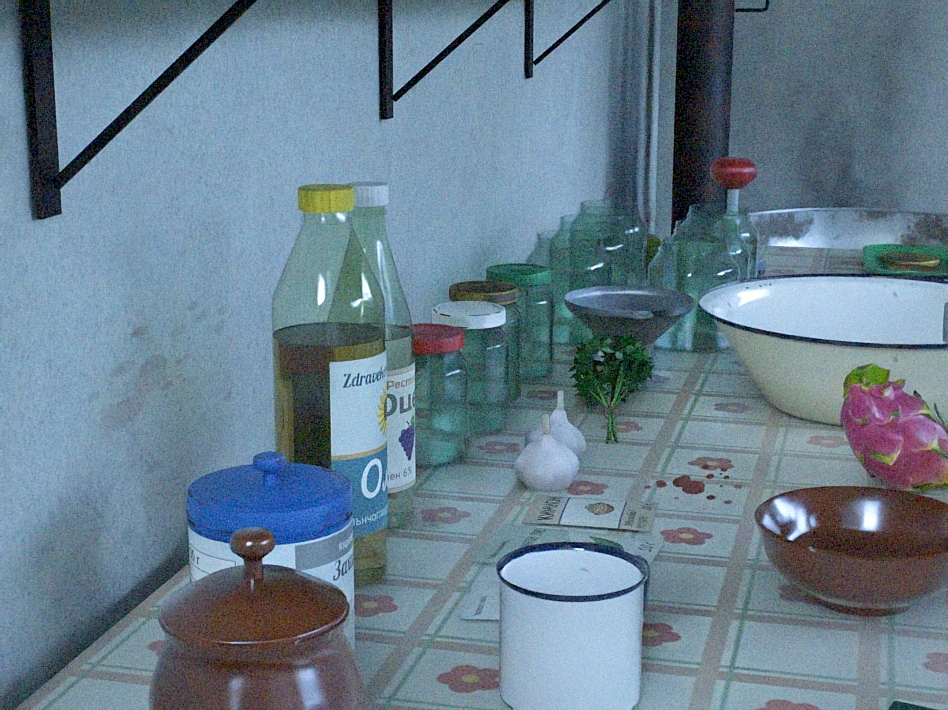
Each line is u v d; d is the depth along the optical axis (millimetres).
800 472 1369
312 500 947
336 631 808
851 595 1030
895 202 3554
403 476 1220
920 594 1029
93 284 1057
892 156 3535
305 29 1412
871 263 2310
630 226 3323
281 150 1373
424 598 1092
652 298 1782
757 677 970
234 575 824
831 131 3554
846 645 1017
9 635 978
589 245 2505
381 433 1096
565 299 1716
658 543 1188
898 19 3468
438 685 959
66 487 1037
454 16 1892
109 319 1082
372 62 1601
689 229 3444
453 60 1899
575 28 2248
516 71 2225
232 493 958
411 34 1726
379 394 1087
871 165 3551
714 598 1093
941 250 2380
